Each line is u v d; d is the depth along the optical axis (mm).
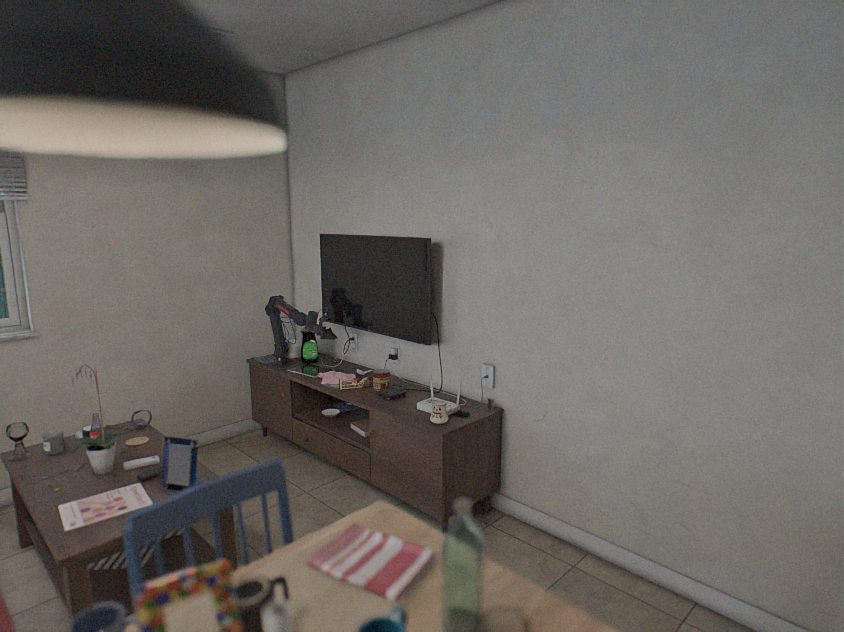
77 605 1775
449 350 2934
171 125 701
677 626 2020
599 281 2273
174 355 3418
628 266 2177
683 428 2102
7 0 410
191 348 3489
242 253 3657
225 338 3643
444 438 2436
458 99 2680
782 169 1773
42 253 2869
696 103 1929
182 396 3484
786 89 1739
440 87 2752
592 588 2226
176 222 3332
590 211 2263
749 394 1924
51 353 2951
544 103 2351
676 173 2005
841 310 1709
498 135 2540
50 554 2236
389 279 3035
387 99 3034
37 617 2079
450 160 2765
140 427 2748
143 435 2657
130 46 410
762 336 1873
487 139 2587
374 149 3161
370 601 1083
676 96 1973
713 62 1875
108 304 3120
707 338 2000
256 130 667
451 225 2814
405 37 2880
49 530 1862
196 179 3386
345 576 1136
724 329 1955
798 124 1728
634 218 2136
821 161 1698
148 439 2595
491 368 2722
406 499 2655
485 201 2640
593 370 2343
